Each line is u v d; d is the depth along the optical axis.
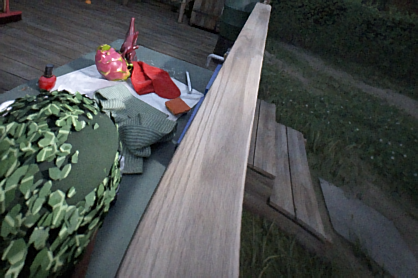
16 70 2.066
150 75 0.843
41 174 0.232
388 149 3.170
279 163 2.259
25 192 0.221
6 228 0.215
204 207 0.300
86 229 0.269
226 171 0.351
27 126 0.255
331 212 2.206
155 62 0.968
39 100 0.287
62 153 0.239
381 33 5.947
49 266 0.230
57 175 0.231
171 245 0.263
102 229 0.426
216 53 3.005
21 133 0.244
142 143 0.548
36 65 2.182
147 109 0.692
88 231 0.264
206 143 0.390
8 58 2.200
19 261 0.220
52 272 0.248
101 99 0.690
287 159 2.328
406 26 5.598
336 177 2.555
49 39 2.666
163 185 0.311
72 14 3.486
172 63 0.992
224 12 2.928
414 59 5.725
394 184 2.745
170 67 0.957
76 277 0.281
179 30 3.838
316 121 3.243
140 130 0.561
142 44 3.049
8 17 2.805
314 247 1.902
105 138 0.264
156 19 4.093
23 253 0.217
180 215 0.286
